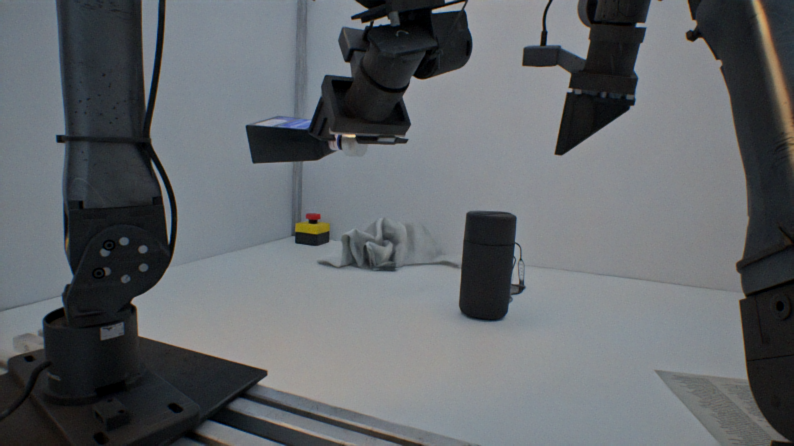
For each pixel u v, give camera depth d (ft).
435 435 1.057
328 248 3.744
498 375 1.656
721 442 1.292
